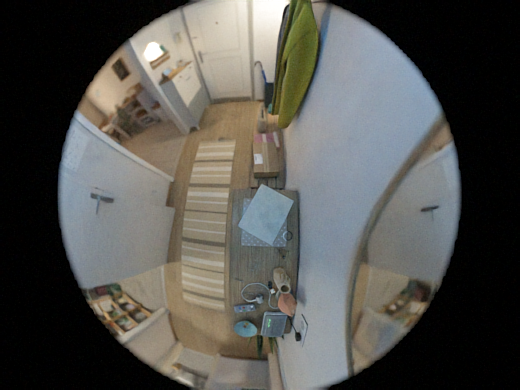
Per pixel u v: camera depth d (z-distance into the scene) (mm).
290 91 438
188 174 1537
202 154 1614
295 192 644
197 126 1682
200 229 1343
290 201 630
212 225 1359
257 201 627
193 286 1146
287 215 611
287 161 972
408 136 81
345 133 247
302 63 310
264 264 547
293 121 749
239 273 533
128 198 690
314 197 456
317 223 415
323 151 377
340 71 192
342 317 166
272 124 1208
